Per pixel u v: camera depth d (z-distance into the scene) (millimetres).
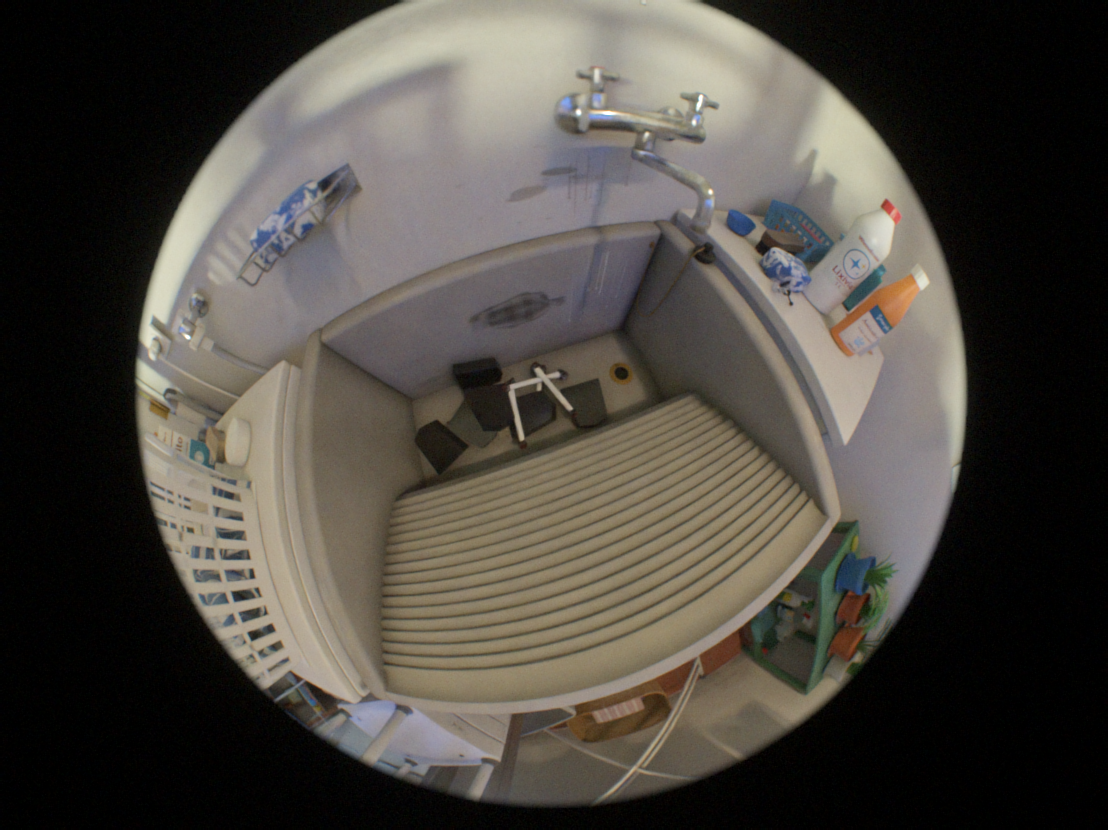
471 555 264
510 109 144
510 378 584
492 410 477
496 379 562
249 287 146
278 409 205
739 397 309
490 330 439
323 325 293
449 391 577
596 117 136
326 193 101
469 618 194
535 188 253
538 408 495
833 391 188
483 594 222
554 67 100
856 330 168
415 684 115
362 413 354
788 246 247
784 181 250
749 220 287
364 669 101
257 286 156
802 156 163
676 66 83
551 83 120
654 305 455
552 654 156
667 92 127
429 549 275
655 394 557
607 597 196
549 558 247
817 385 201
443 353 447
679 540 228
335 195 144
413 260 285
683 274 339
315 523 177
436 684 120
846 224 189
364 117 86
